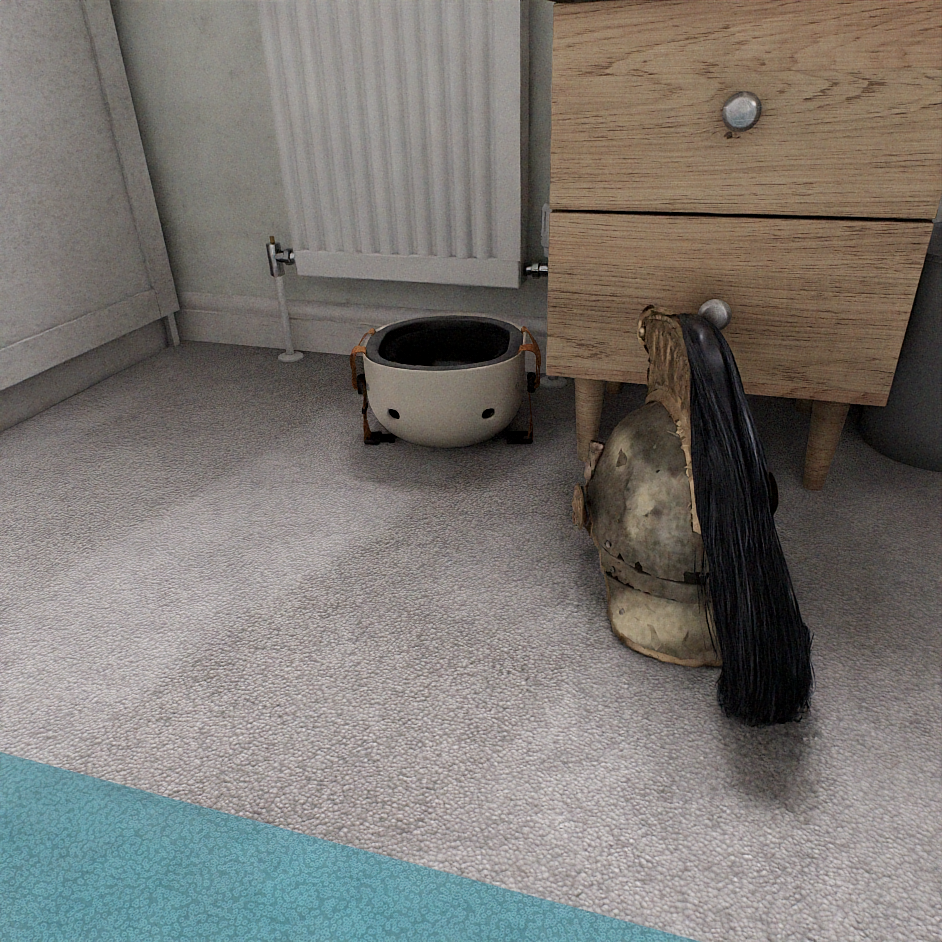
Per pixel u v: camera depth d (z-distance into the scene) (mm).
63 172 1162
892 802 540
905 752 578
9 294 1102
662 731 603
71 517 921
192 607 760
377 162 1144
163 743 609
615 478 696
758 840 518
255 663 686
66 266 1191
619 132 750
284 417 1161
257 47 1193
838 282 751
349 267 1244
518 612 737
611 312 841
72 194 1183
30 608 767
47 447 1095
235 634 722
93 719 633
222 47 1211
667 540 654
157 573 813
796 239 745
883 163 691
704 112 718
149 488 979
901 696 627
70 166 1173
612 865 505
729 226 759
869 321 759
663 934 455
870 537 830
